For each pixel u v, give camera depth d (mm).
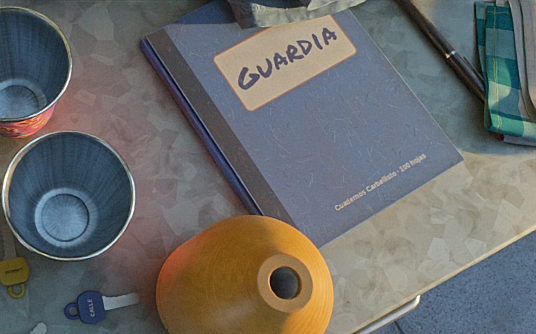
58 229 496
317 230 486
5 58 510
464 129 531
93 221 500
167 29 534
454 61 540
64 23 552
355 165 502
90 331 476
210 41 532
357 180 499
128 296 481
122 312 480
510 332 1234
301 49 532
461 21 561
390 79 525
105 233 460
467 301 1250
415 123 514
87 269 489
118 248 495
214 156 513
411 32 557
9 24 467
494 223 507
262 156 503
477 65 549
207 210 505
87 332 475
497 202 512
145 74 539
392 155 505
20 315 478
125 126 525
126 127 525
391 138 510
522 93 531
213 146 508
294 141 507
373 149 507
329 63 528
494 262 1275
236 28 536
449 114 534
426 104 537
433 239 502
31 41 484
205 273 353
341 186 497
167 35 533
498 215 509
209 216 504
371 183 498
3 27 470
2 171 511
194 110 514
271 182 497
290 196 494
